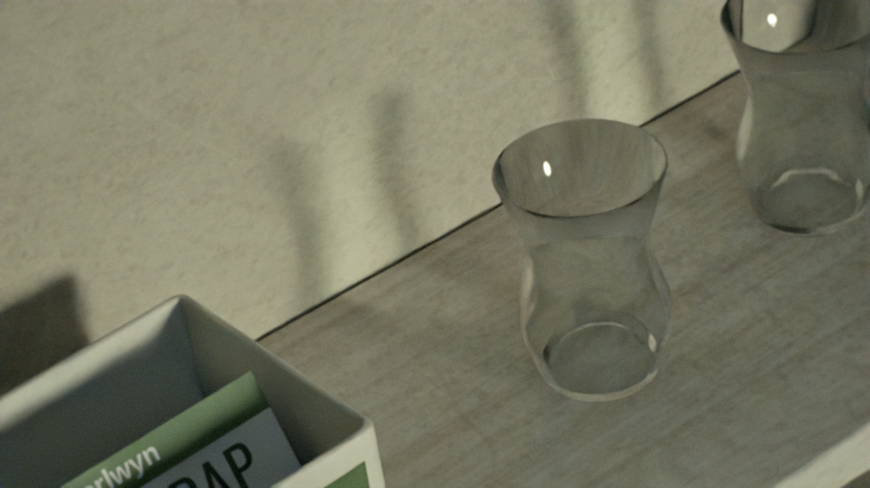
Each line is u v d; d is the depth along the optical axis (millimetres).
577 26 908
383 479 715
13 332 798
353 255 883
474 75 884
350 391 835
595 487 777
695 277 864
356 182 869
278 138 836
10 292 790
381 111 862
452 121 887
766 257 868
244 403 730
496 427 809
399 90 863
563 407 813
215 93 810
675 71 954
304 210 858
